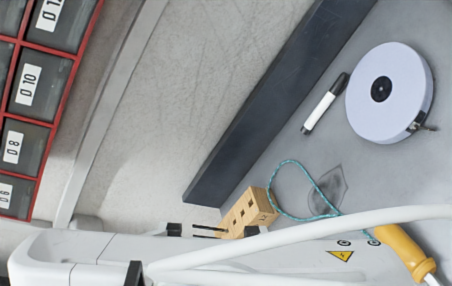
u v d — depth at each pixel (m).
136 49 0.577
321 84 0.689
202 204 0.862
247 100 0.711
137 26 0.552
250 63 0.671
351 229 0.105
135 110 0.682
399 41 0.553
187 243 0.208
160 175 0.807
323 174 0.639
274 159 0.759
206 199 0.853
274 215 0.705
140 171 0.786
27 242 0.179
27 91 0.432
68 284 0.145
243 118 0.719
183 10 0.576
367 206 0.547
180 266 0.111
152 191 0.835
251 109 0.709
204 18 0.593
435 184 0.458
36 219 0.810
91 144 0.680
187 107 0.705
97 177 0.770
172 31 0.596
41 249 0.177
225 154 0.772
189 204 0.892
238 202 0.747
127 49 0.573
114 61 0.600
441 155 0.459
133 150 0.744
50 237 0.196
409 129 0.488
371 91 0.542
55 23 0.386
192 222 0.942
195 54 0.634
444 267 0.417
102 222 0.858
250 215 0.706
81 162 0.702
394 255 0.198
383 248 0.207
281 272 0.184
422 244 0.454
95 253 0.186
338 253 0.201
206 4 0.578
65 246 0.190
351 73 0.631
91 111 0.660
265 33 0.636
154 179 0.811
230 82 0.689
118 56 0.583
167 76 0.651
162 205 0.874
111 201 0.827
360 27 0.631
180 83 0.666
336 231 0.105
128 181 0.798
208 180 0.812
